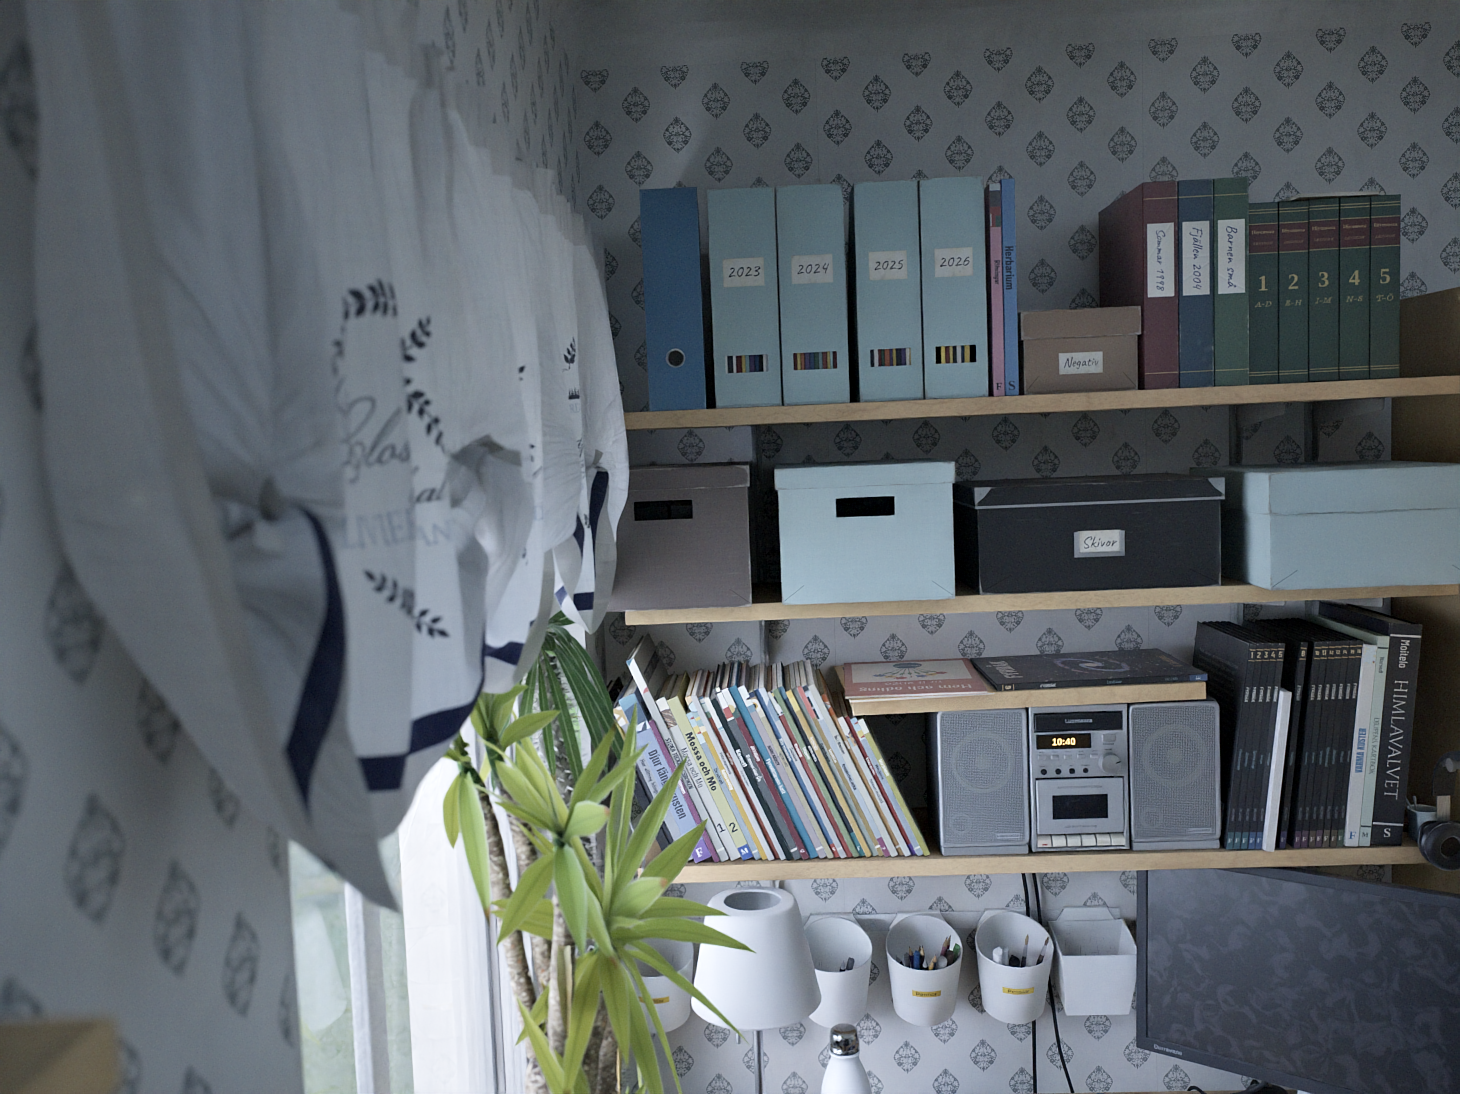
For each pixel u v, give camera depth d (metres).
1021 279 2.083
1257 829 1.872
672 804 1.903
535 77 1.691
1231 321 1.816
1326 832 1.871
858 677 1.990
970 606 1.852
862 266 1.821
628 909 1.156
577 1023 1.150
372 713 0.707
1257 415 1.988
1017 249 2.080
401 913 0.556
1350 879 1.830
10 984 0.476
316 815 0.575
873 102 2.066
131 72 0.518
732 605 1.829
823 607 1.858
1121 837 1.880
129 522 0.483
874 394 1.836
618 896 1.233
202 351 0.526
